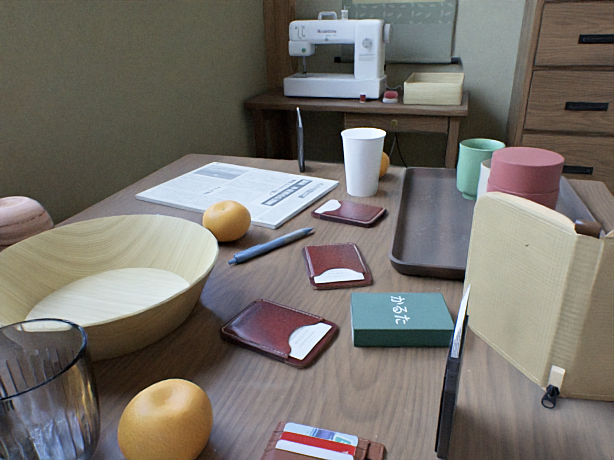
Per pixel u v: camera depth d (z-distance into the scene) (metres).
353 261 0.581
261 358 0.438
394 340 0.446
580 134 1.588
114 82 1.203
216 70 1.682
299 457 0.331
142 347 0.448
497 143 0.751
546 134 1.615
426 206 0.739
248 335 0.456
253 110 1.900
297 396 0.395
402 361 0.431
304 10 2.059
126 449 0.317
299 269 0.583
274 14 2.087
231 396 0.397
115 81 1.206
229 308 0.511
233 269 0.586
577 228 0.335
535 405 0.382
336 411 0.380
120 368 0.430
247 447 0.351
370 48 1.785
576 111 1.549
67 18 1.046
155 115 1.376
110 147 1.214
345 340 0.459
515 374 0.413
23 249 0.525
